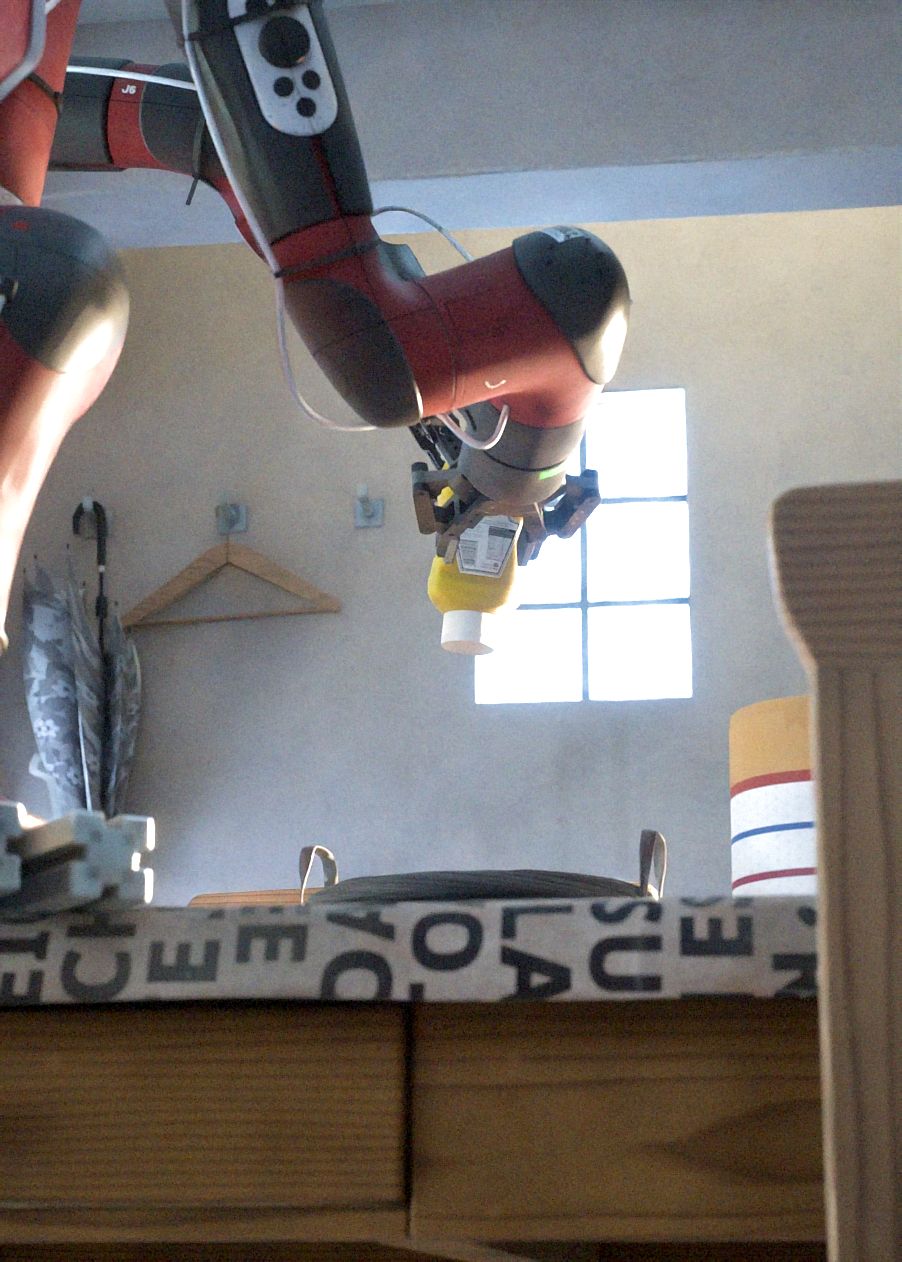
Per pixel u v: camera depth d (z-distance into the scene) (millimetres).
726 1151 1217
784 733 1785
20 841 1240
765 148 3838
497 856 4628
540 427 1697
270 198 1571
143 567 4868
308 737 4735
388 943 1191
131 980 1197
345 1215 1233
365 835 4671
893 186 3936
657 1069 1231
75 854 1198
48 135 1665
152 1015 1264
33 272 1367
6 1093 1264
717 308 4846
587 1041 1239
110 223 4074
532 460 1731
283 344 1589
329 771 4712
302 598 4750
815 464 4739
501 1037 1246
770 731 1792
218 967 1195
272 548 4843
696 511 4747
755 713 1804
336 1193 1229
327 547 4828
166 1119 1249
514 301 1596
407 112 3936
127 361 4986
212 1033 1258
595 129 3885
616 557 4807
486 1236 1222
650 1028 1237
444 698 4719
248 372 4944
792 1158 1212
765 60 3876
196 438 4923
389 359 1571
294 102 1562
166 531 4881
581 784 4641
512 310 1595
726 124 3857
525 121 3904
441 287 1594
